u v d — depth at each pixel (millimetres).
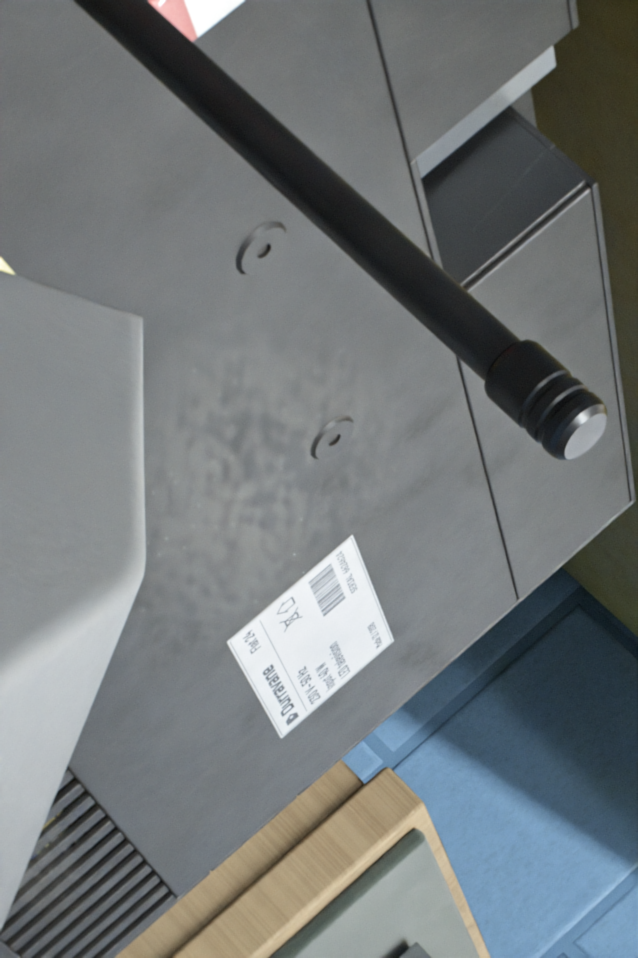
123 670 674
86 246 522
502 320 687
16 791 62
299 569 708
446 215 669
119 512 67
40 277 518
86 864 749
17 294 81
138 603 653
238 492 649
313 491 679
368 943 1025
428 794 1824
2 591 59
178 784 755
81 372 76
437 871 1023
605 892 1783
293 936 973
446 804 1820
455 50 571
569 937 1774
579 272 700
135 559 64
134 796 739
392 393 671
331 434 660
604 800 1809
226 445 626
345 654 775
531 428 245
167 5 484
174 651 688
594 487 825
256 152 261
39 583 60
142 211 527
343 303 617
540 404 243
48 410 72
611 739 1826
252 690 745
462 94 587
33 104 476
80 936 790
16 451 68
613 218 1144
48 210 504
